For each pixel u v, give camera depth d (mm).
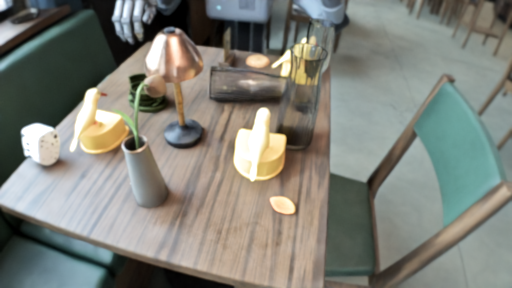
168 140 585
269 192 519
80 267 667
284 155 582
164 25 2078
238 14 1234
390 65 2546
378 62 2571
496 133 1894
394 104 2076
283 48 2383
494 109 2136
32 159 546
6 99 673
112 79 777
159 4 888
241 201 503
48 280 631
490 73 2651
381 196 1450
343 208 844
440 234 528
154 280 1094
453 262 1170
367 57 2631
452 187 554
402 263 623
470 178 502
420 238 1268
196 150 589
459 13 3920
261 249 438
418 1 4500
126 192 503
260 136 501
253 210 490
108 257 697
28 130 509
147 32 1916
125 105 691
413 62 2638
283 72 808
